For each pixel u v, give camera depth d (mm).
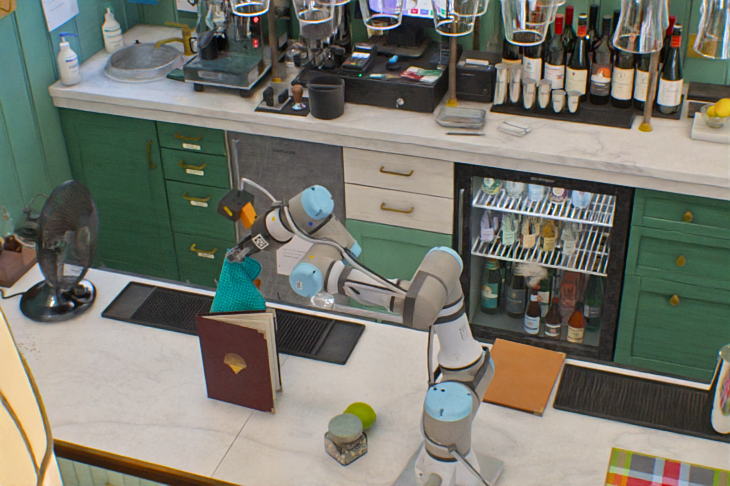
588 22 3846
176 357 2412
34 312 2538
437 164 3605
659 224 3444
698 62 3786
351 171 3737
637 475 2062
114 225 4260
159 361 2401
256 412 2248
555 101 3596
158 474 2118
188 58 4154
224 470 2104
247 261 2203
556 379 2310
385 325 2495
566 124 3583
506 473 2078
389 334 2465
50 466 916
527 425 2193
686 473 2062
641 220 3458
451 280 1921
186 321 2522
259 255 4121
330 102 3612
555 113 3619
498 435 2170
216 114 3764
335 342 2440
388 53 3815
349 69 3697
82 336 2487
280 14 3938
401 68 3744
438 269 1911
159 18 4451
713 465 2079
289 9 4016
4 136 3758
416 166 3637
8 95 3736
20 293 2623
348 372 2353
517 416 2217
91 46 4189
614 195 3446
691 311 3585
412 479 2046
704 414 2156
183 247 4198
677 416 2190
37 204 4007
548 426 2188
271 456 2135
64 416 2250
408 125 3605
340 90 3612
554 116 3630
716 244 3413
